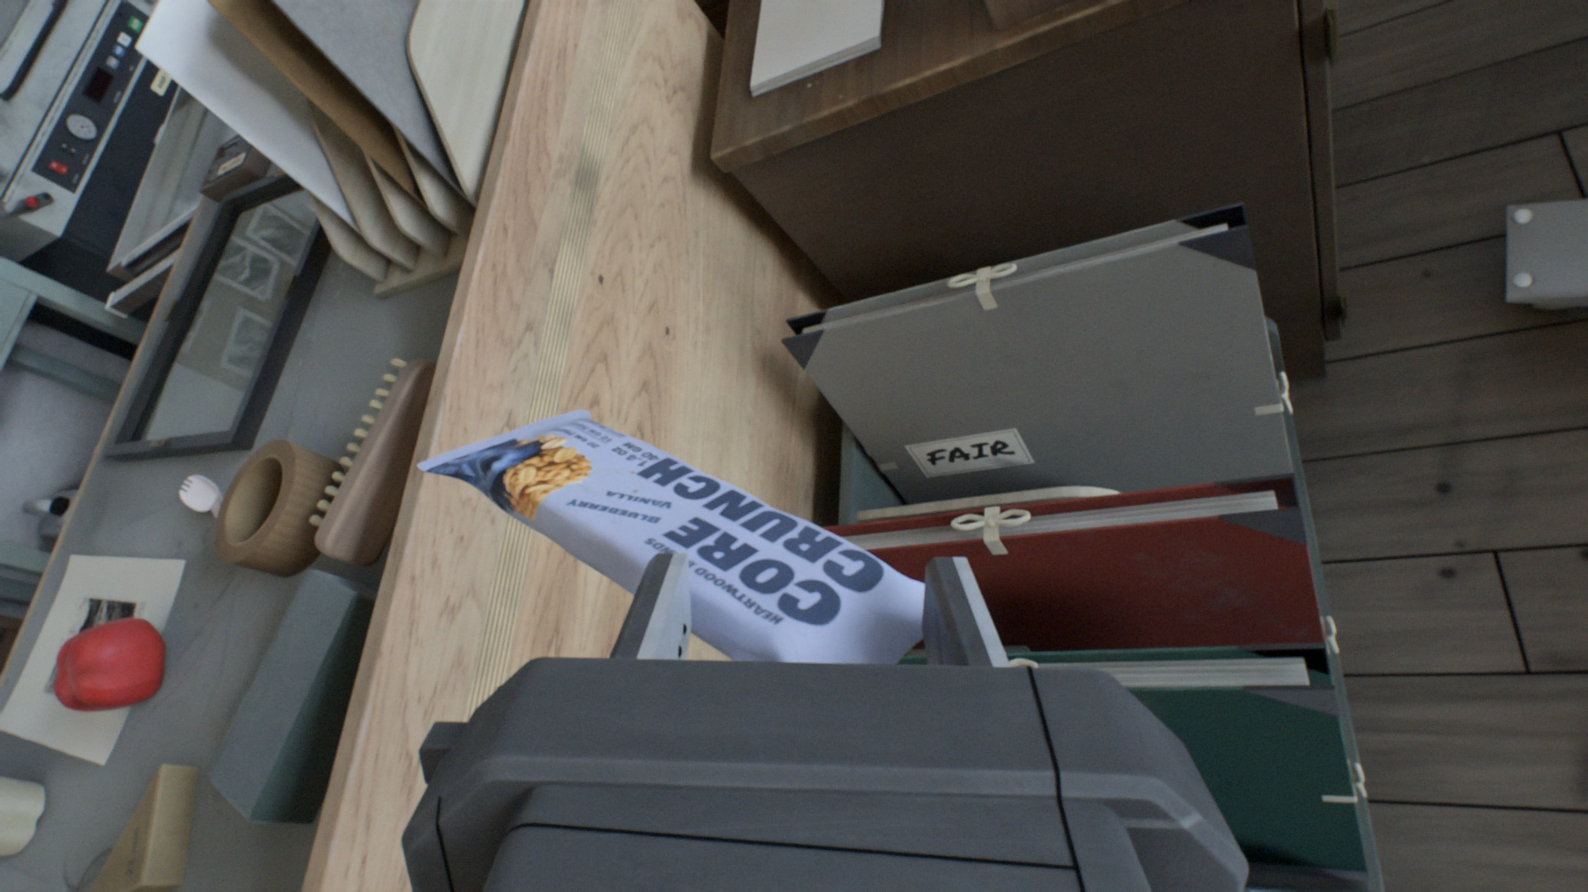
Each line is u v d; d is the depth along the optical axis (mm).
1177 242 732
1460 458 1097
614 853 108
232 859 648
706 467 881
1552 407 1068
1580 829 916
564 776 118
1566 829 921
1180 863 118
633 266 830
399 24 690
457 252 796
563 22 791
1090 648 832
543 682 134
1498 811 954
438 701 568
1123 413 896
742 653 200
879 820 112
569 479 249
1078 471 995
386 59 673
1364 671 1065
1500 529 1048
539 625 659
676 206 910
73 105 2178
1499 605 1021
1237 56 746
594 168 796
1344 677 1073
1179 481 976
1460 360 1139
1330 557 1130
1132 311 779
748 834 110
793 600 203
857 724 125
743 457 944
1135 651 614
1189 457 937
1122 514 669
